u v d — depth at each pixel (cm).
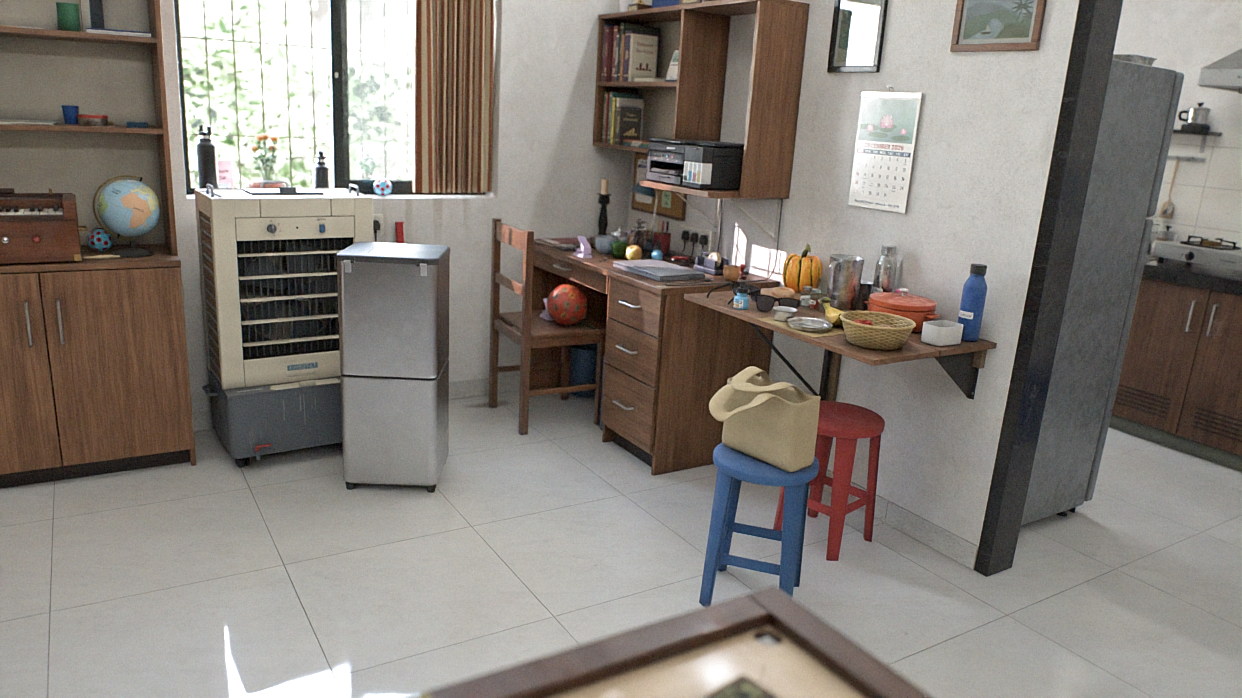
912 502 299.0
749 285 306.1
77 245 281.5
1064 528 313.1
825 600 256.0
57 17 275.8
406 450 304.4
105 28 300.5
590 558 272.0
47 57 293.8
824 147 318.6
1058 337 260.6
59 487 295.3
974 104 263.6
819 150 320.9
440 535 280.4
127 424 302.4
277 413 317.1
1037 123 246.7
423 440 303.7
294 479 314.2
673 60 367.3
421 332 293.1
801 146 328.6
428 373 297.1
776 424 233.4
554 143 405.3
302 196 313.8
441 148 381.2
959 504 282.3
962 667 227.2
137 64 308.6
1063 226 246.9
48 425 289.2
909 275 291.1
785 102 323.4
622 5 392.9
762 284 341.0
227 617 228.7
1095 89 238.2
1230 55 380.0
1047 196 245.5
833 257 286.6
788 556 238.1
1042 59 243.5
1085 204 271.1
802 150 328.4
